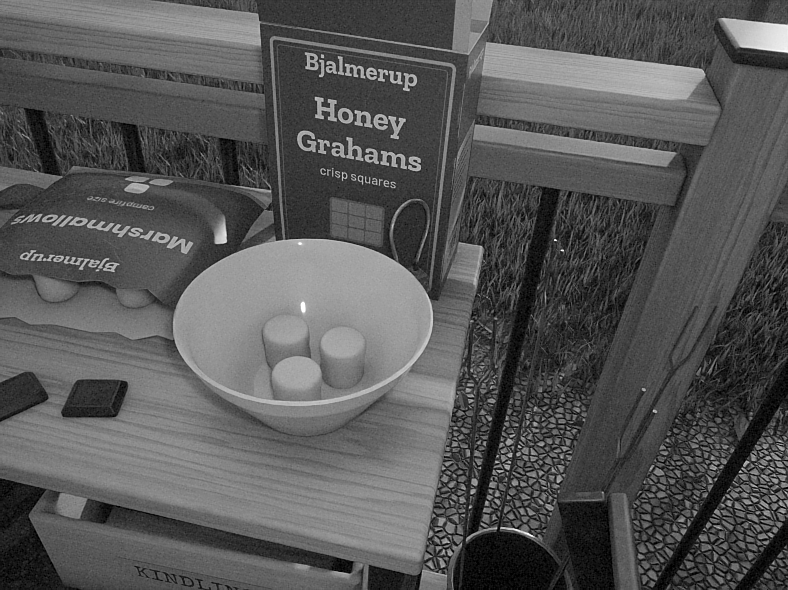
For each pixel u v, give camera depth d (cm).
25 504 59.4
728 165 51.2
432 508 37.4
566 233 214.8
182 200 52.9
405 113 43.5
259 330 44.1
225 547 54.1
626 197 56.3
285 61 43.7
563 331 178.5
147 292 48.7
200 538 54.7
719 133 49.9
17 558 55.4
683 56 375.5
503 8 416.2
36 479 38.2
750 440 71.4
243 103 59.5
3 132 238.0
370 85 43.0
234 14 58.9
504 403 75.9
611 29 410.0
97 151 242.4
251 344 43.5
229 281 42.6
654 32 410.6
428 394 44.1
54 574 54.5
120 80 62.1
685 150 56.2
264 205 57.5
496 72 50.9
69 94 61.9
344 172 47.5
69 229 47.9
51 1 58.8
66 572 51.9
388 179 46.8
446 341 48.4
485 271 193.2
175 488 37.2
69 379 43.3
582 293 188.1
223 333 41.6
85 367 44.2
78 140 250.1
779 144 49.4
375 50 41.5
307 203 50.1
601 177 55.7
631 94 48.9
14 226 48.6
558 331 179.3
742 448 72.5
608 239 214.4
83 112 62.8
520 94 50.3
